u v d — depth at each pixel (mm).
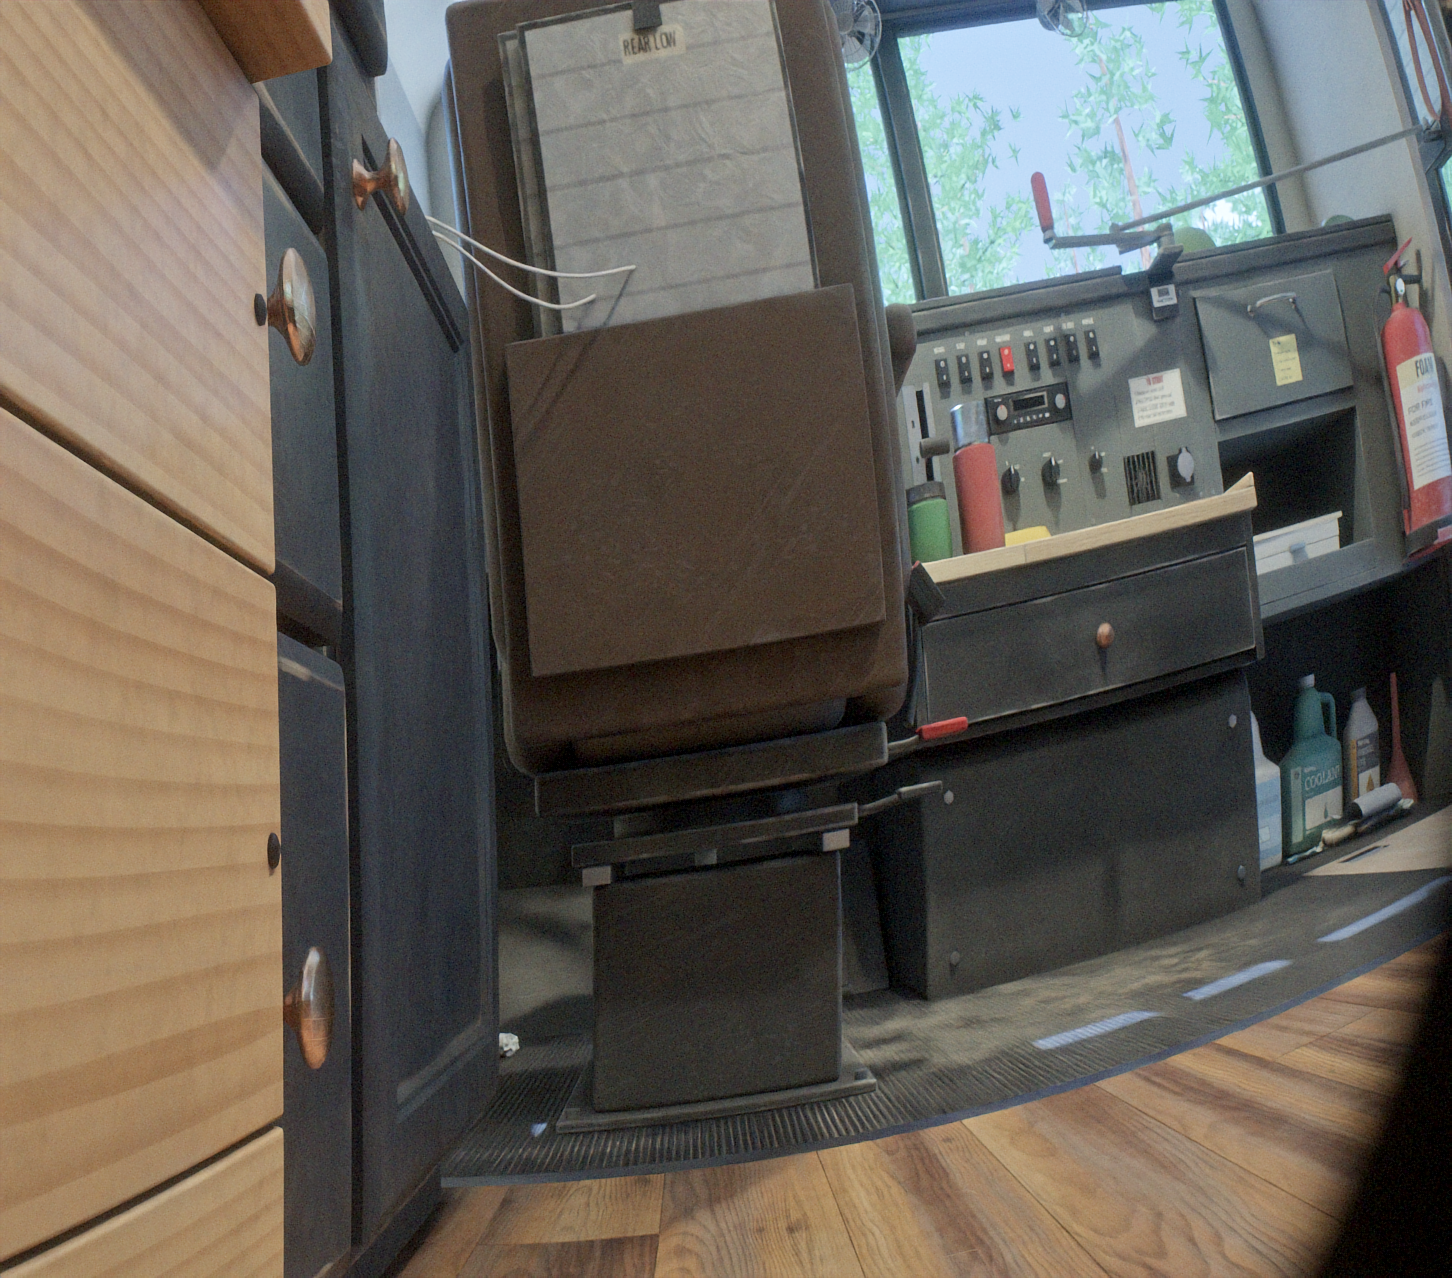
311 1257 515
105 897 205
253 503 297
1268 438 1680
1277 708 1691
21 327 201
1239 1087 618
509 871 2377
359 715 693
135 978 212
